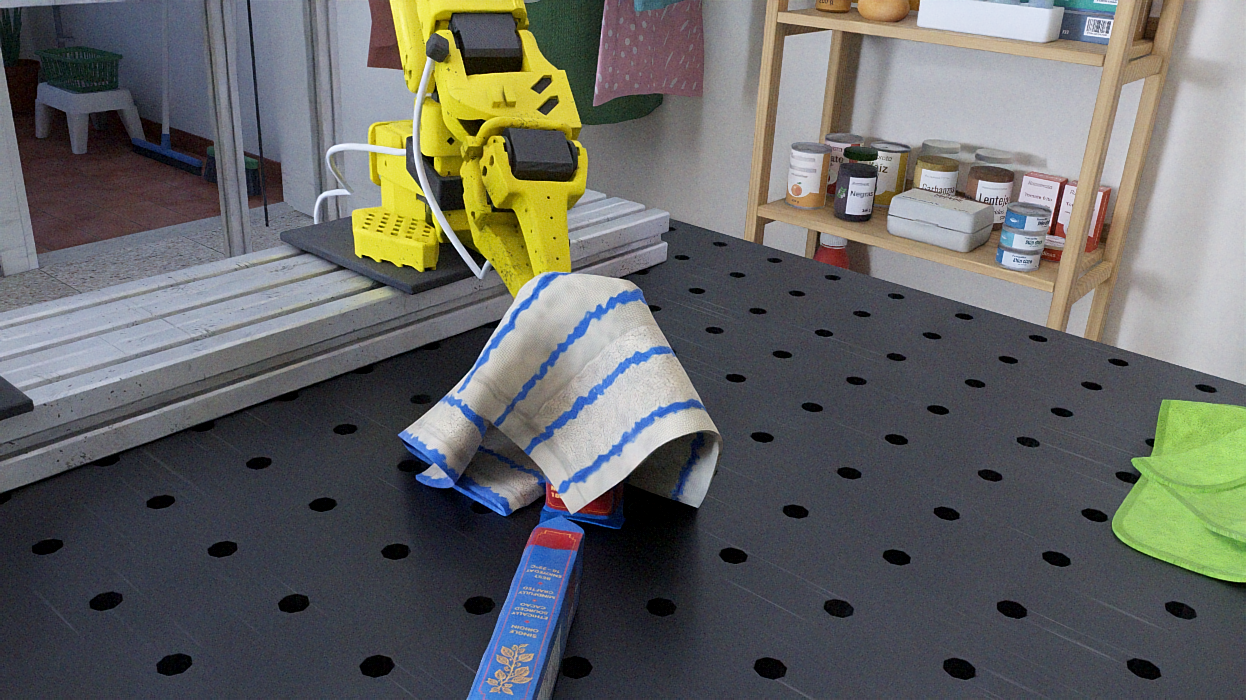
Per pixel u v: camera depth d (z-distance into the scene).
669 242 0.875
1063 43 1.639
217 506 0.487
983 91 1.977
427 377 0.622
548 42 2.006
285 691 0.381
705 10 2.314
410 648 0.405
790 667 0.405
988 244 1.848
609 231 0.764
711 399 0.613
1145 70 1.654
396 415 0.577
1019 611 0.449
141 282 0.628
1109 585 0.464
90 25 4.106
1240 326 1.808
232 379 0.570
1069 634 0.431
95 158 3.731
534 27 1.974
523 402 0.450
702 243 0.877
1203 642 0.430
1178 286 1.854
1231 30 1.695
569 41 2.039
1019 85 1.932
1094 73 1.845
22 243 2.670
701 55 2.163
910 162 2.109
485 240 0.535
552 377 0.452
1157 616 0.445
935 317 0.748
